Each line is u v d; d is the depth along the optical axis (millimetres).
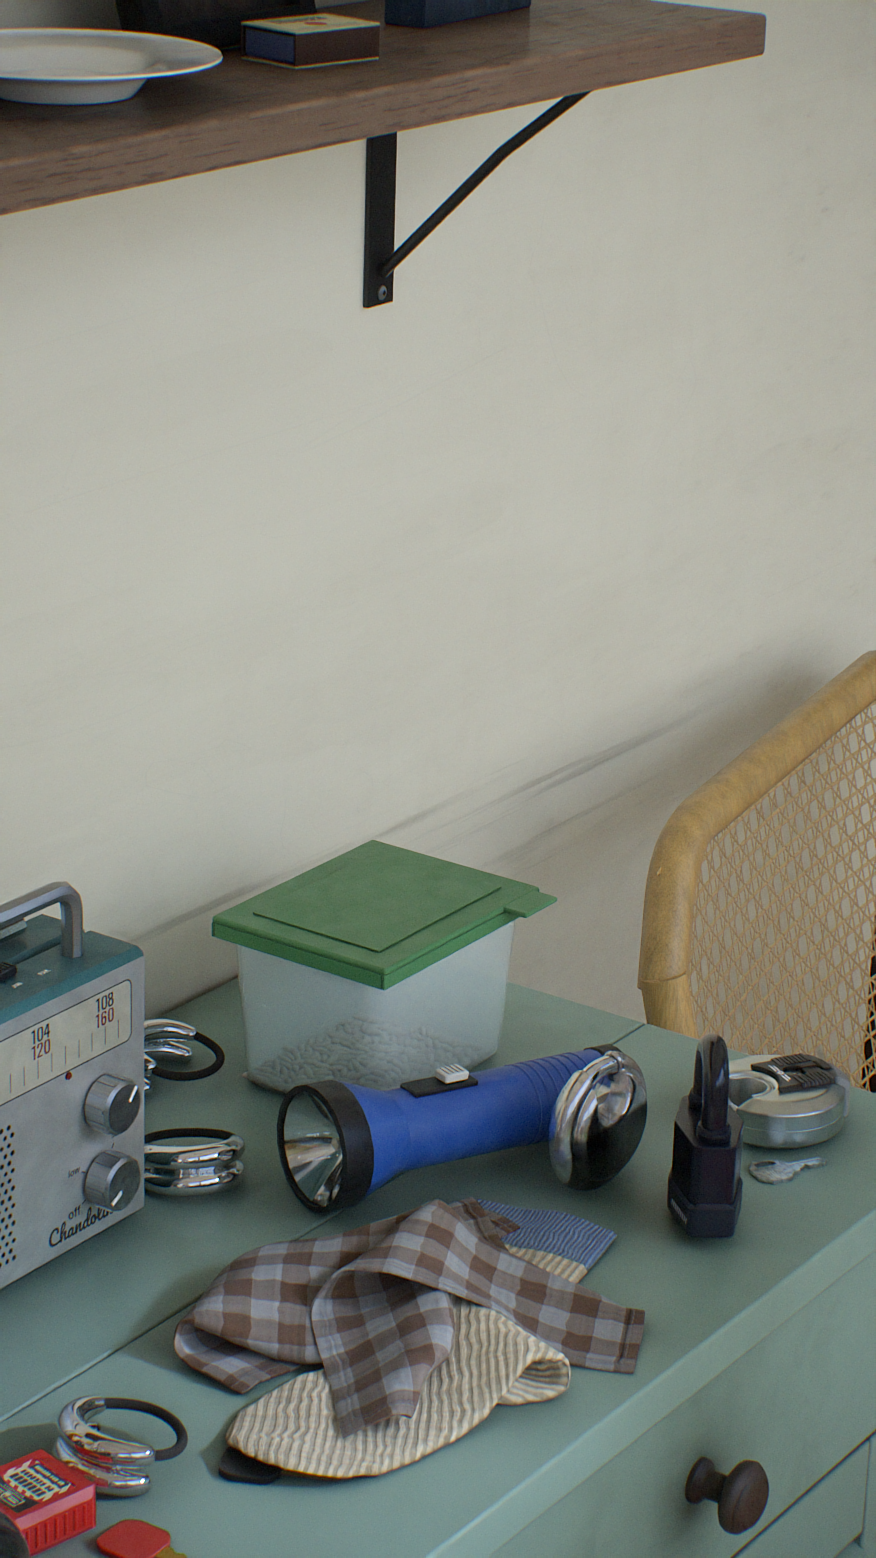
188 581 1793
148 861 1818
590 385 2083
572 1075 1635
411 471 1942
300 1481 1410
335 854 1965
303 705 1905
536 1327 1520
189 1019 1837
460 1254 1538
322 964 1693
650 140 2077
